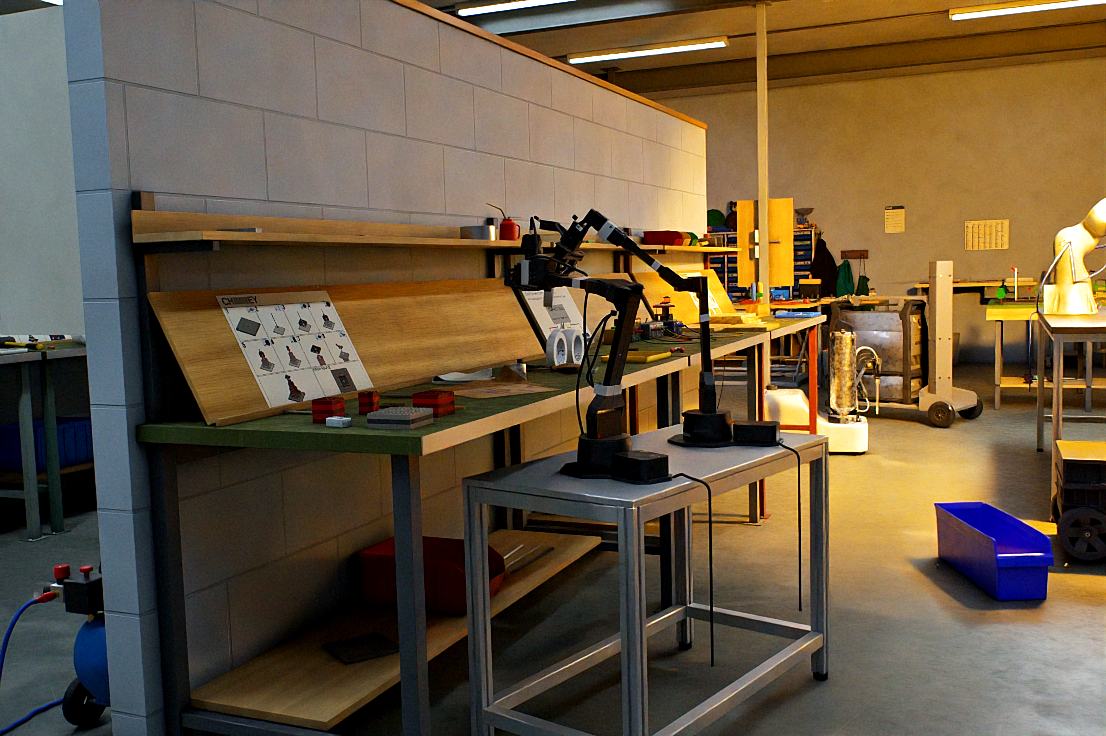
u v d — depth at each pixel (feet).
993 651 10.304
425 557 10.288
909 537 14.630
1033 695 9.243
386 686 7.929
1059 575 12.689
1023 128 37.246
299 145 9.051
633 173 16.911
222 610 8.221
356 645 8.641
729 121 41.349
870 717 8.895
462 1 26.281
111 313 7.281
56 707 9.610
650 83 36.091
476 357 10.819
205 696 7.742
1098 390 29.846
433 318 10.462
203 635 8.031
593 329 13.910
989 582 12.018
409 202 10.695
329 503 9.492
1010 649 10.343
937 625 11.081
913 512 16.071
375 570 9.715
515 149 12.937
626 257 16.501
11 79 7.631
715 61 34.958
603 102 15.663
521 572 10.693
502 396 8.426
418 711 6.770
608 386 8.034
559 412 14.255
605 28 29.691
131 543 7.405
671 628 11.229
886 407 27.657
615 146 16.145
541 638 11.041
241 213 8.382
